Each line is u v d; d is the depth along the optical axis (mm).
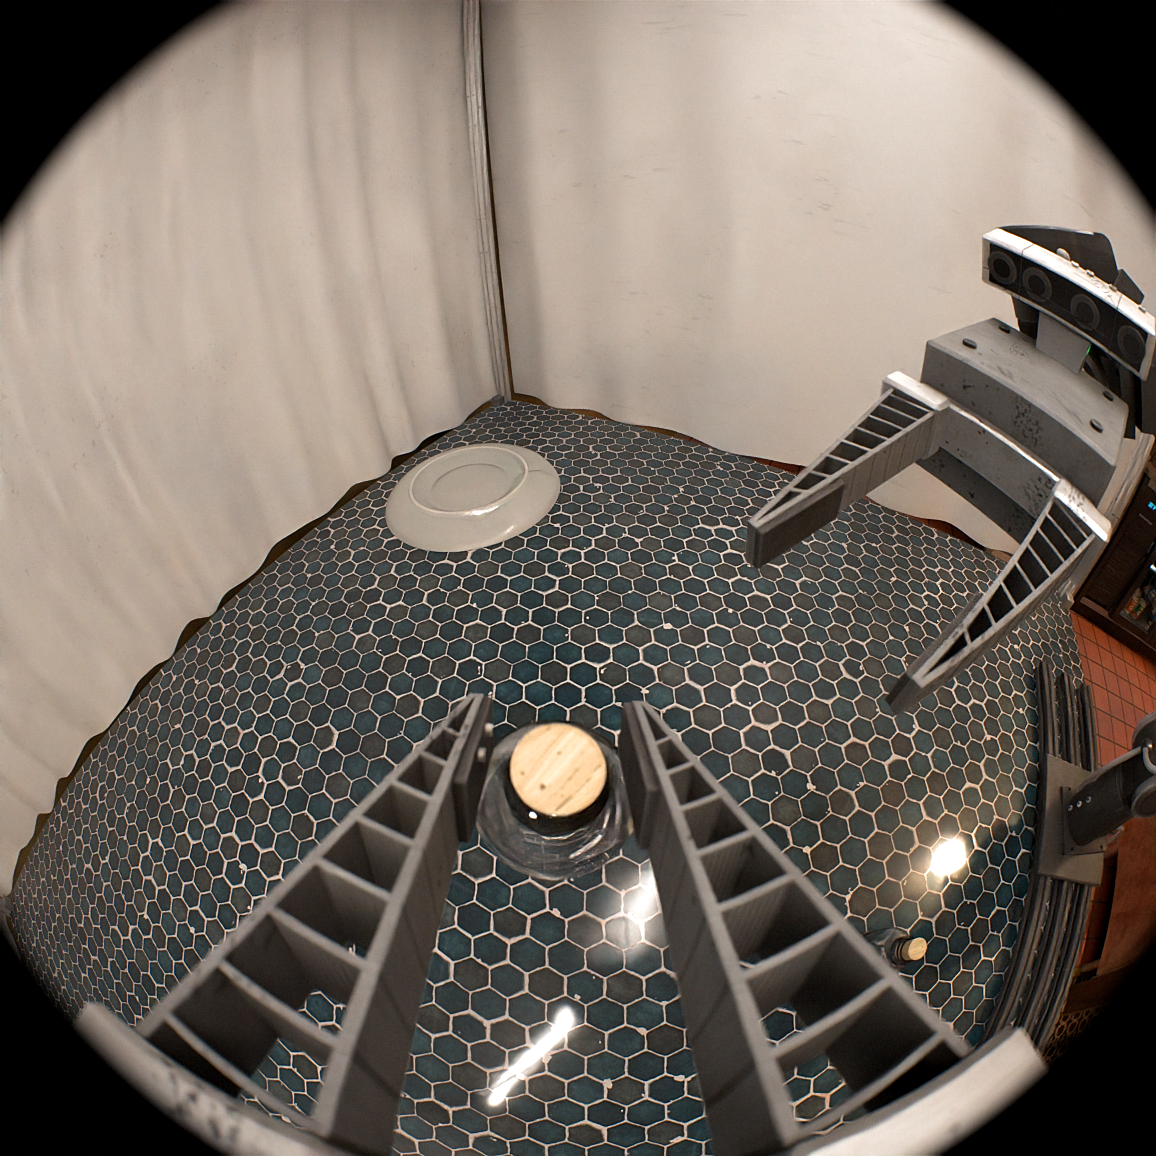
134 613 383
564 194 555
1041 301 90
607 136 447
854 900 258
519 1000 228
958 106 165
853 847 291
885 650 428
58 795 291
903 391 124
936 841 275
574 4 270
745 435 681
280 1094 118
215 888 256
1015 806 272
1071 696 319
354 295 535
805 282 488
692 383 684
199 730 375
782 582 506
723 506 609
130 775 317
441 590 517
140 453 350
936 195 287
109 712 358
